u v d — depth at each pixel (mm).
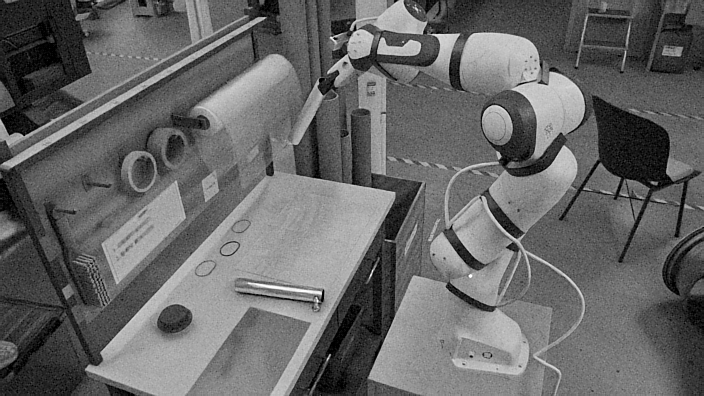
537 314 1409
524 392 1213
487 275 1182
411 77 1200
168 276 2926
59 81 3154
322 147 2017
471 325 1232
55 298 2813
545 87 886
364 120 2281
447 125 4308
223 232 1741
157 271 2964
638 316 2551
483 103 4632
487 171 3702
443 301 1463
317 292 1439
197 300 1485
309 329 1382
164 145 1320
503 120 860
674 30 4915
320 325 1392
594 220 3193
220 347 1341
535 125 856
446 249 1073
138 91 1229
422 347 1334
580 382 2259
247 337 1365
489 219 1028
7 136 2879
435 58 1002
